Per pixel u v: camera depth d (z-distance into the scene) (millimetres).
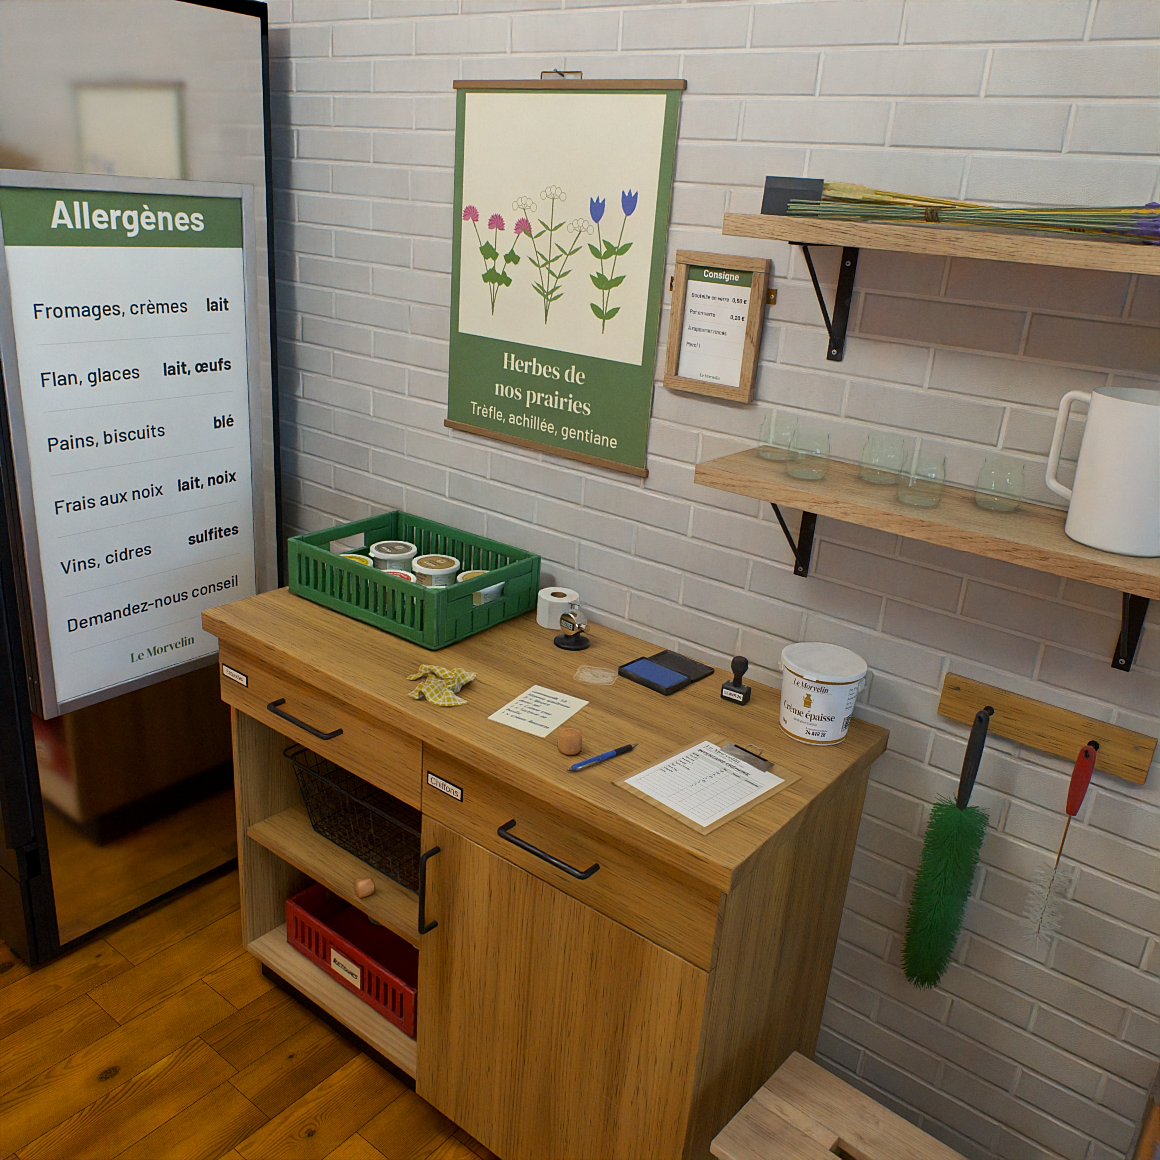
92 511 2059
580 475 1994
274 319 2303
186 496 2217
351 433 2380
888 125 1494
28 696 2085
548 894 1576
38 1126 1926
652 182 1742
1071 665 1512
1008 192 1417
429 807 1707
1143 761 1467
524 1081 1722
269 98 2150
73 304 1921
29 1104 1969
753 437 1745
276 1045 2144
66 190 1857
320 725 1846
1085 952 1600
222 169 2109
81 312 1936
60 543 2024
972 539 1338
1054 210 1346
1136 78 1297
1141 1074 1590
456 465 2195
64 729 2166
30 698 2088
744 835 1393
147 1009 2211
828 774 1560
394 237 2151
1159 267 1141
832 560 1709
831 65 1523
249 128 2131
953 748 1655
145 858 2418
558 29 1793
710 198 1692
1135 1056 1590
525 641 1940
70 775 2206
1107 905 1562
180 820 2469
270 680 1911
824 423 1661
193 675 2386
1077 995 1624
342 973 2130
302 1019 2215
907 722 1694
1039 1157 1730
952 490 1529
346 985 2134
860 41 1490
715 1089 1560
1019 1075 1718
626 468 1909
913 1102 1860
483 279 2019
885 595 1665
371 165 2143
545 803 1533
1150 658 1444
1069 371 1422
